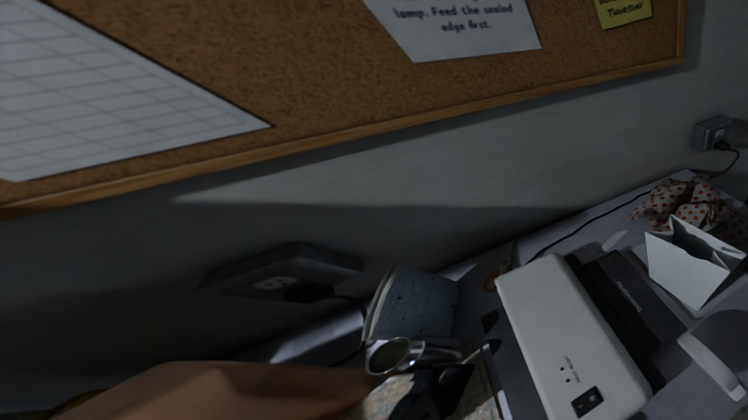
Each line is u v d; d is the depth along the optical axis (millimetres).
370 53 262
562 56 360
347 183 348
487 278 535
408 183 391
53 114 198
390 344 373
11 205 216
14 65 177
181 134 237
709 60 524
